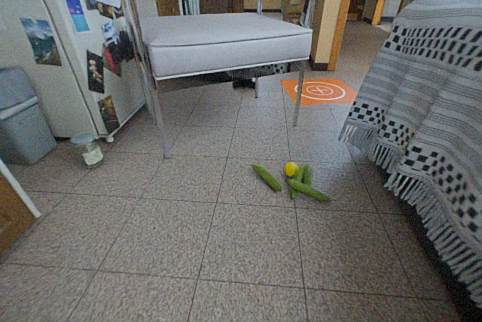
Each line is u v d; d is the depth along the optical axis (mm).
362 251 801
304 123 1515
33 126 1160
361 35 3935
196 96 1864
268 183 1068
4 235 776
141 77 1414
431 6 766
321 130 1444
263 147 1297
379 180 1085
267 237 844
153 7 1868
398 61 904
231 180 1084
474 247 537
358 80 2166
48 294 692
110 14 1236
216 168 1153
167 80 979
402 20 860
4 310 659
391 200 986
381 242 828
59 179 1090
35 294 692
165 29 988
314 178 1095
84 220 904
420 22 777
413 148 714
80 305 669
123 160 1204
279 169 1147
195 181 1079
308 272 744
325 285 712
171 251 801
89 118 1229
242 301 677
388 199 991
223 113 1627
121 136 1388
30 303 673
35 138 1175
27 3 943
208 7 3396
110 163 1184
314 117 1581
